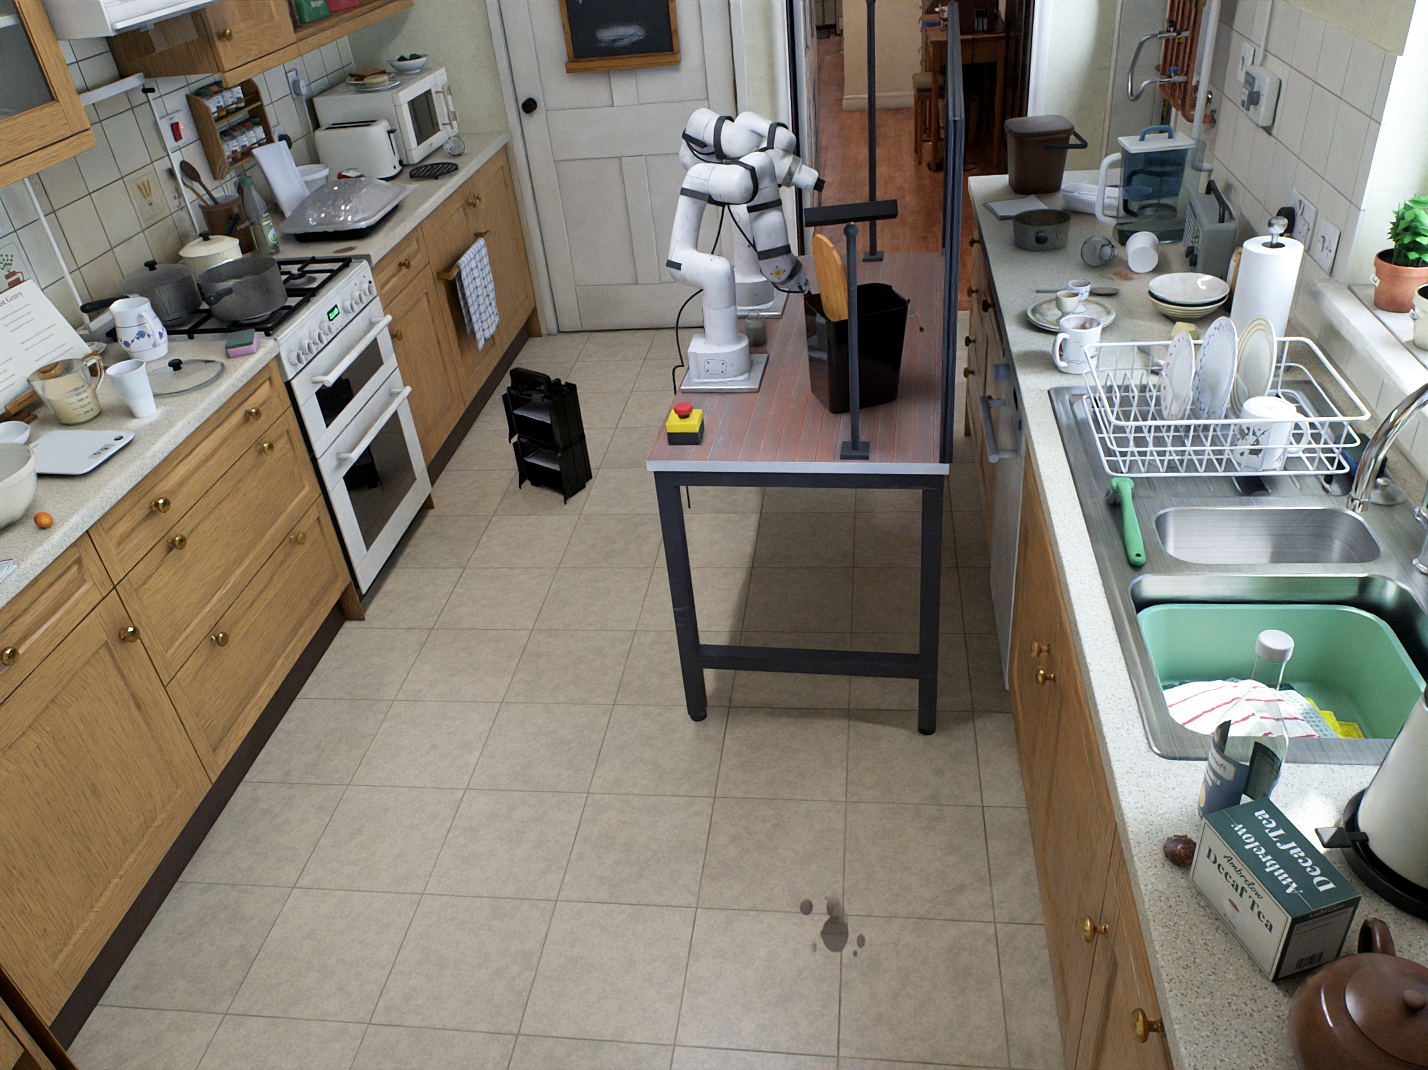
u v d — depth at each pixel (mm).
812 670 2563
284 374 2785
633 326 4871
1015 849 2309
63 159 2383
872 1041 1981
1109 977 1415
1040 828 2016
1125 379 2111
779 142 2646
